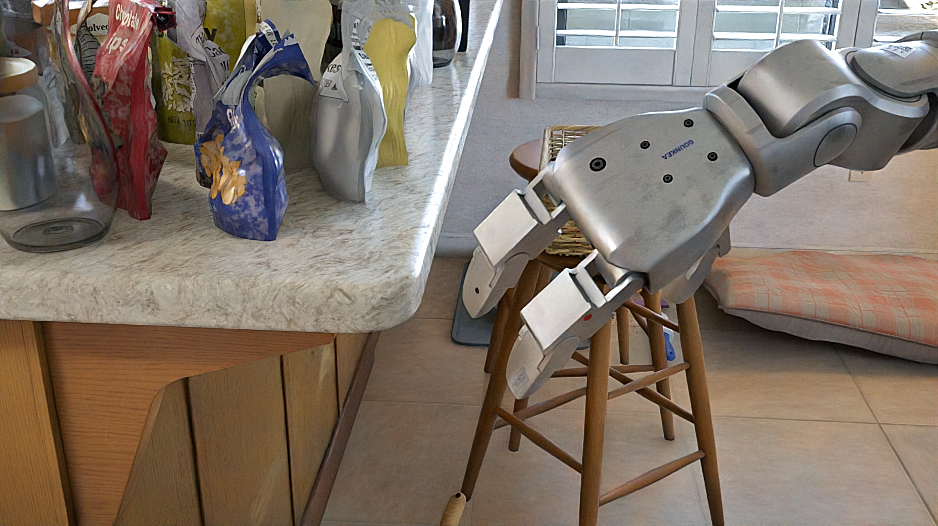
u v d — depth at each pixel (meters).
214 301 0.736
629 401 2.360
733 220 3.069
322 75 0.965
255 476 1.476
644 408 2.331
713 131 0.479
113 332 0.805
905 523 1.939
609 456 2.145
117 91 0.821
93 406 0.835
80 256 0.776
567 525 1.925
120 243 0.802
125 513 0.996
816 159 0.479
